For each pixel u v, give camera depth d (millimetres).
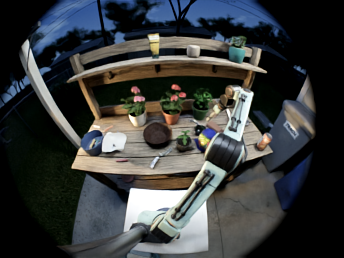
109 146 607
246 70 588
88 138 658
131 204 510
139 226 289
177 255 560
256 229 532
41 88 564
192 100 804
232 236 588
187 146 517
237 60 459
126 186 977
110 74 639
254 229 544
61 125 843
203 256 502
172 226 181
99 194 1100
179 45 526
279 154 818
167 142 636
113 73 640
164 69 638
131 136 693
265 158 1090
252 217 665
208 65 604
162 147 612
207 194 159
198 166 503
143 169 519
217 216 814
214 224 754
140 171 512
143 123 746
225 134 175
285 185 615
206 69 625
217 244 570
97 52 526
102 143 590
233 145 149
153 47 473
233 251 445
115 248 92
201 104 682
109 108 843
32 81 474
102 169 523
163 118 802
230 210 824
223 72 627
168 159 552
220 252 487
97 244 77
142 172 507
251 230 552
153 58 517
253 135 592
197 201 167
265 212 634
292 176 540
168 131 668
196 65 611
